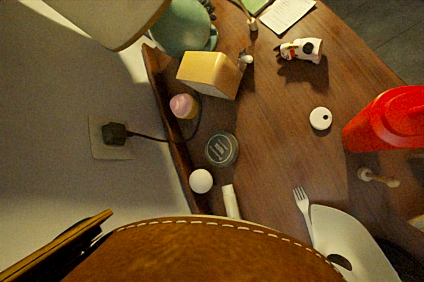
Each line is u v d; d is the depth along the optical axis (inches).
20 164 6.24
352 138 7.73
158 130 16.33
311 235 10.43
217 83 11.70
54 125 8.16
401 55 29.50
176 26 12.25
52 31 10.57
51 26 10.71
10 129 6.51
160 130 16.58
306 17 11.97
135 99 15.59
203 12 12.98
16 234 5.38
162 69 20.05
